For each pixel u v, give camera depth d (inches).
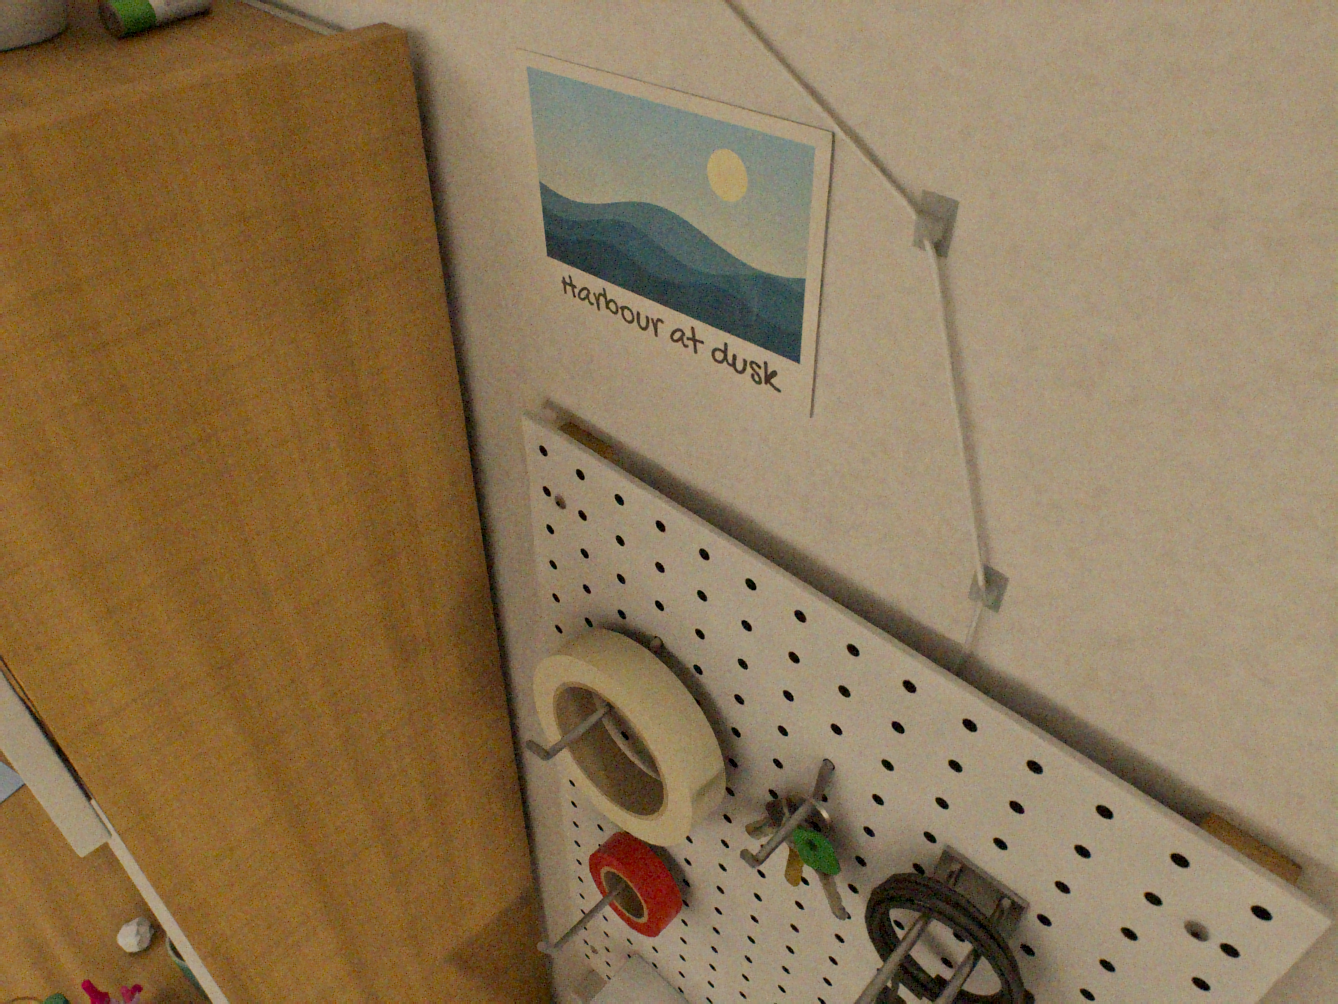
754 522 16.52
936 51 10.48
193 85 13.81
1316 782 11.59
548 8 14.06
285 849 22.94
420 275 18.31
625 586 18.75
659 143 13.76
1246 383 9.94
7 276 13.12
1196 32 8.77
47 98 14.54
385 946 28.33
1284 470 10.10
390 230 17.36
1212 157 9.17
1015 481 12.46
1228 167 9.12
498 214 17.28
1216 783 12.59
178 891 20.90
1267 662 11.28
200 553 17.43
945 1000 14.58
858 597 15.62
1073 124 9.88
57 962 43.13
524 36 14.67
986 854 15.12
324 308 17.06
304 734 21.64
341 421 18.47
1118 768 13.61
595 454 17.49
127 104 13.27
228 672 19.18
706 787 18.29
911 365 12.70
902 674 14.43
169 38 16.77
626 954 29.29
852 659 15.06
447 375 19.98
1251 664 11.43
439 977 31.74
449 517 21.99
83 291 13.94
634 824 20.03
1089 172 10.00
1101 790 12.82
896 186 11.59
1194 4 8.68
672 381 16.20
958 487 13.15
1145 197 9.74
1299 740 11.48
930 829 15.80
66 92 14.74
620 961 30.00
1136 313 10.37
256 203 15.27
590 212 15.47
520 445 20.69
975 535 13.09
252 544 18.21
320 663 21.00
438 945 30.71
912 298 12.20
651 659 18.44
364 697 22.60
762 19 11.75
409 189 17.27
